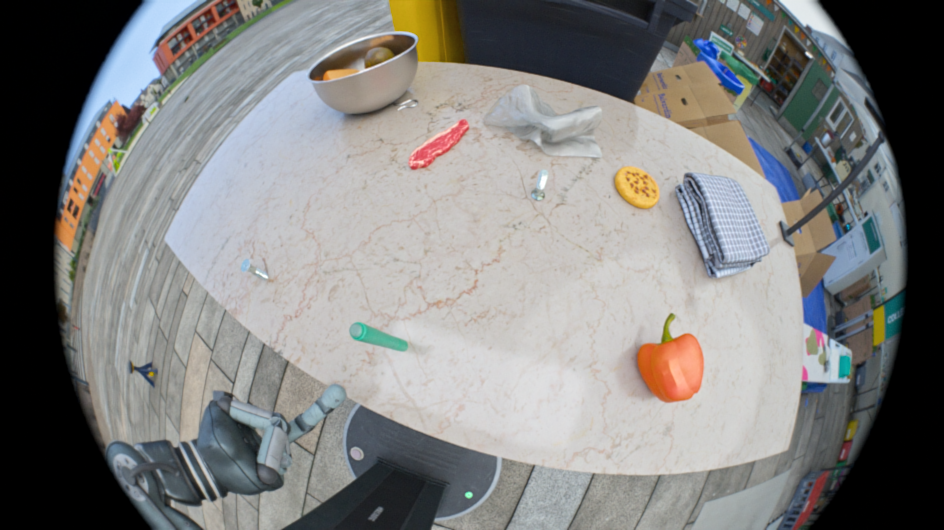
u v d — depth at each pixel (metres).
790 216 0.648
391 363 0.287
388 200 0.378
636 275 0.328
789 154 1.858
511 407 0.267
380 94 0.402
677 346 0.226
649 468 0.220
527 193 0.380
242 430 0.128
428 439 0.686
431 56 0.792
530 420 0.260
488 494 0.608
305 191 0.393
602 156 0.416
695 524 0.542
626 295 0.317
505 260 0.338
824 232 0.438
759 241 0.272
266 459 0.117
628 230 0.356
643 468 0.222
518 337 0.300
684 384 0.206
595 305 0.313
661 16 0.369
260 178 0.417
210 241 0.359
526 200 0.375
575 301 0.316
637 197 0.364
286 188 0.399
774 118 2.434
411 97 0.491
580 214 0.366
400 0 0.534
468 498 0.601
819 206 0.226
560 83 0.518
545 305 0.314
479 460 0.660
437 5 0.626
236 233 0.364
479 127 0.442
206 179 0.442
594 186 0.388
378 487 0.480
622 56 0.553
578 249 0.344
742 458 0.190
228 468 0.087
